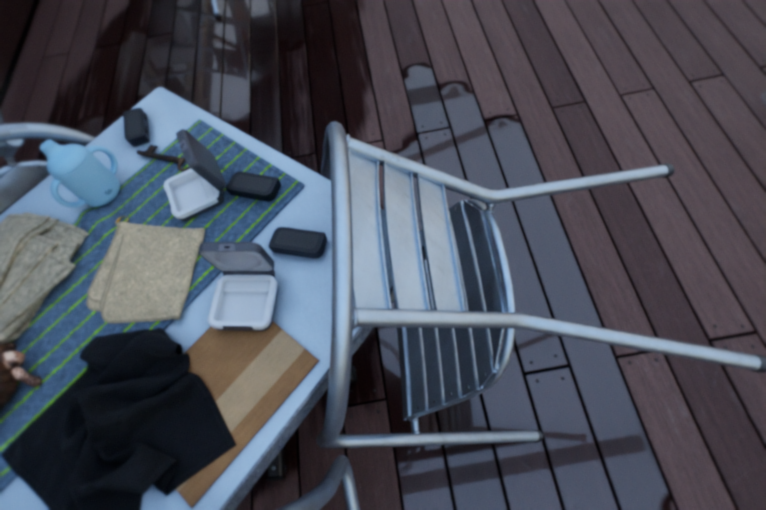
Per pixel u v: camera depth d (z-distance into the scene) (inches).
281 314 26.23
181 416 23.84
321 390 24.94
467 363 33.72
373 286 24.25
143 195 31.51
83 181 29.18
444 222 28.62
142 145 34.11
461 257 36.50
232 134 33.59
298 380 24.12
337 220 22.87
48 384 25.59
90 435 22.25
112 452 22.91
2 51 88.62
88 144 34.81
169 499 22.18
